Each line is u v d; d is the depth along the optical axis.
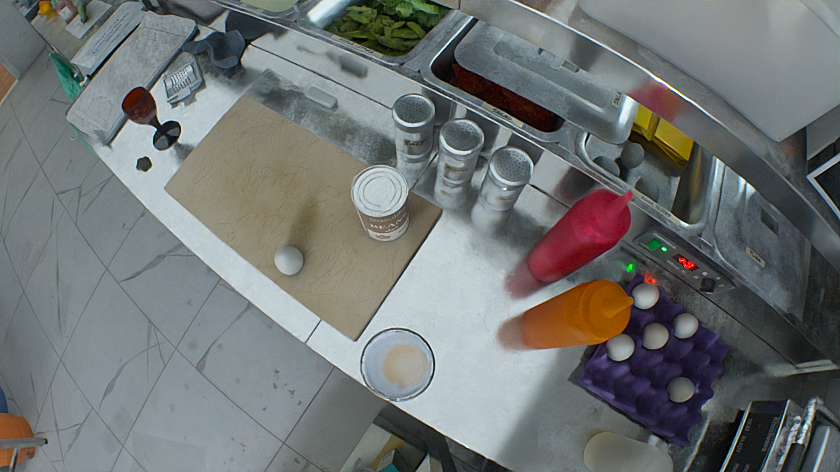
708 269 0.505
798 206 0.284
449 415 0.518
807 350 0.453
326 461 1.199
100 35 0.807
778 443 0.339
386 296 0.577
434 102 0.598
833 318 0.443
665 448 0.488
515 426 0.512
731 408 0.502
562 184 0.587
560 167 0.553
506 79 0.578
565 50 0.353
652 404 0.500
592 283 0.363
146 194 0.630
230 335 1.345
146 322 1.343
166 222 0.611
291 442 1.218
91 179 1.574
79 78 1.159
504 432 0.509
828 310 0.449
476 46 0.595
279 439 1.219
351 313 0.551
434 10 0.689
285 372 1.307
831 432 0.255
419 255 0.599
